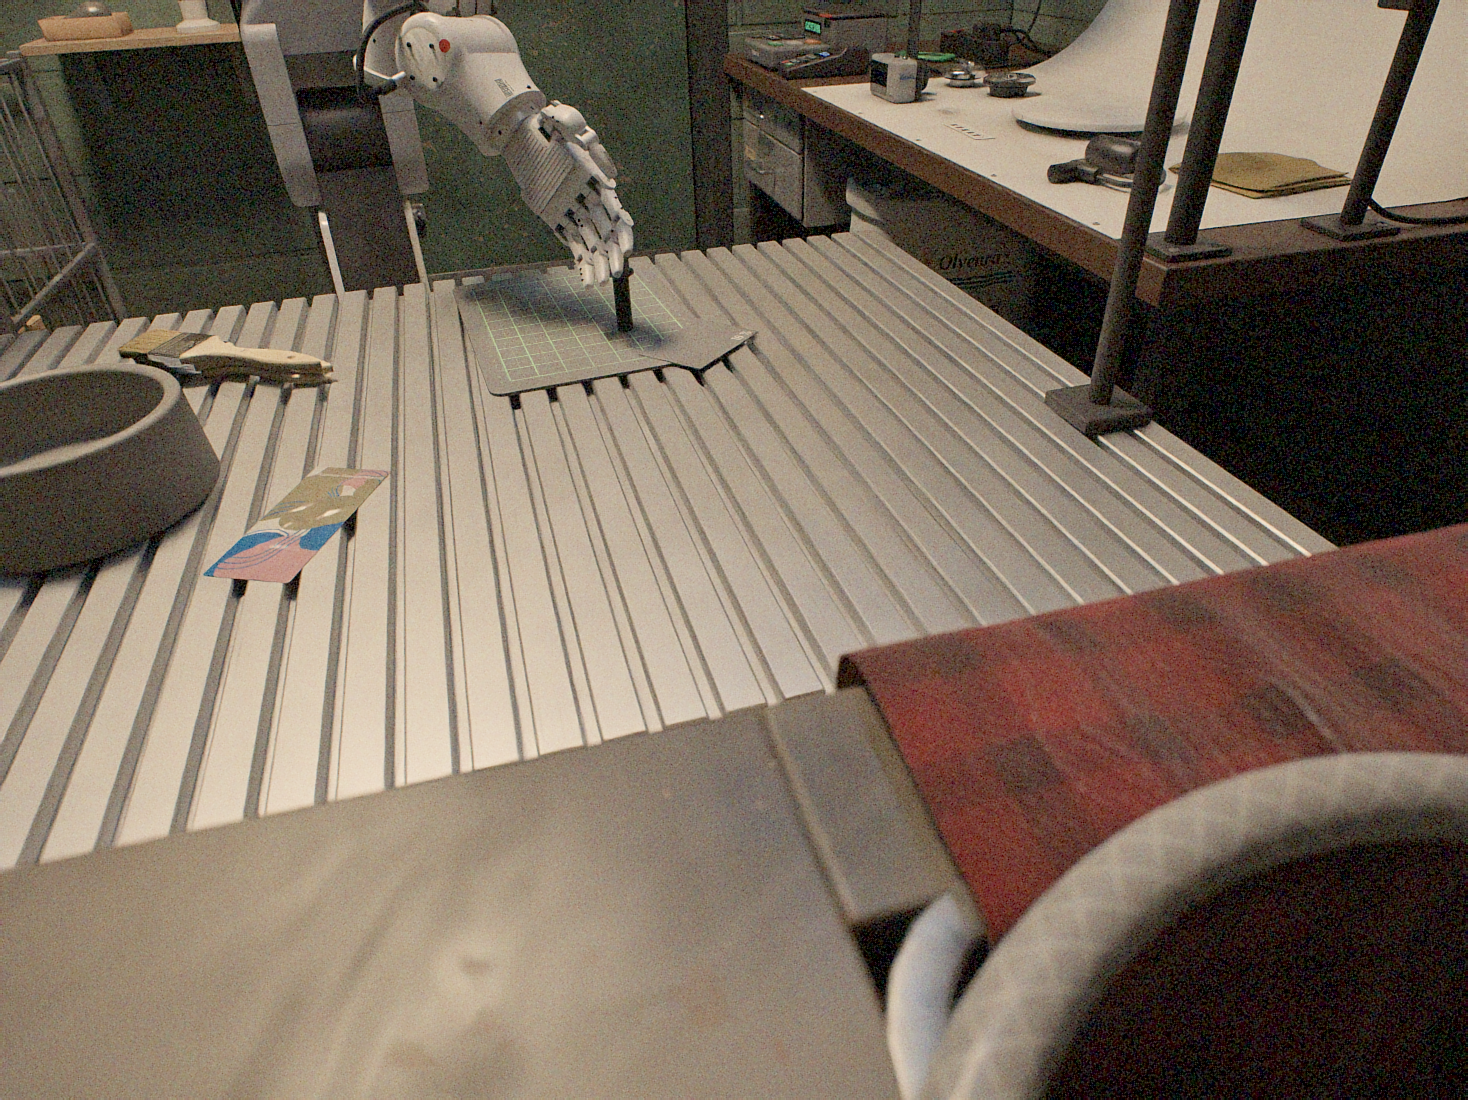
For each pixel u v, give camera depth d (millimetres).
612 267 832
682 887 200
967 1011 158
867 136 1465
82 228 1978
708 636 533
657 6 2249
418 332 928
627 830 212
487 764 458
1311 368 1617
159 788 450
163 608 568
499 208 2410
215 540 629
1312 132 1259
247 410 821
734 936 190
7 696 507
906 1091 162
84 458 587
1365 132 1210
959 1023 157
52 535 593
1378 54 1269
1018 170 1179
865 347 873
